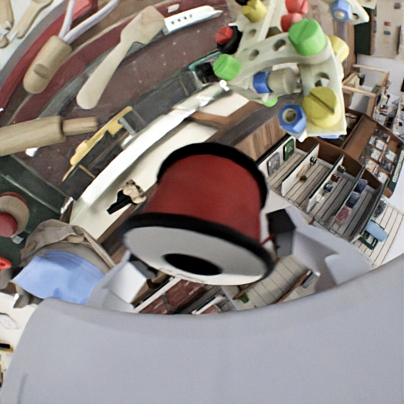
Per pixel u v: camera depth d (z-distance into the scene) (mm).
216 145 61
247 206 54
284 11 102
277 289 1315
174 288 1523
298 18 99
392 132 1322
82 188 315
